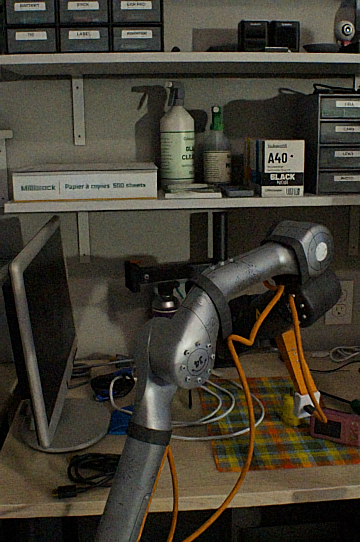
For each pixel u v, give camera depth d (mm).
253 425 743
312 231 749
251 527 1396
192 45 1393
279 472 1006
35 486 972
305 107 1313
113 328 1521
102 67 1235
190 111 1425
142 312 1518
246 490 957
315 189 1260
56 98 1395
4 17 1128
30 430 1132
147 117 1420
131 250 1483
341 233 1515
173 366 632
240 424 1170
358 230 1511
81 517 1626
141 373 670
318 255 758
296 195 1229
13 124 1400
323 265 770
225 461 1040
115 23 1146
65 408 1213
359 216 1504
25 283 904
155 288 1508
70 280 1487
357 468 1011
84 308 1505
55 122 1406
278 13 1392
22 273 891
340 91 1337
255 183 1274
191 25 1384
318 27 1406
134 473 647
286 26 1273
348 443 1082
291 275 785
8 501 931
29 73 1331
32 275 963
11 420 1552
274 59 1162
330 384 1348
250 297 934
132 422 660
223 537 1673
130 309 1514
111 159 1434
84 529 1635
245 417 1199
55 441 1091
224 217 1407
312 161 1275
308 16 1399
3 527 1516
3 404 1268
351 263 1533
